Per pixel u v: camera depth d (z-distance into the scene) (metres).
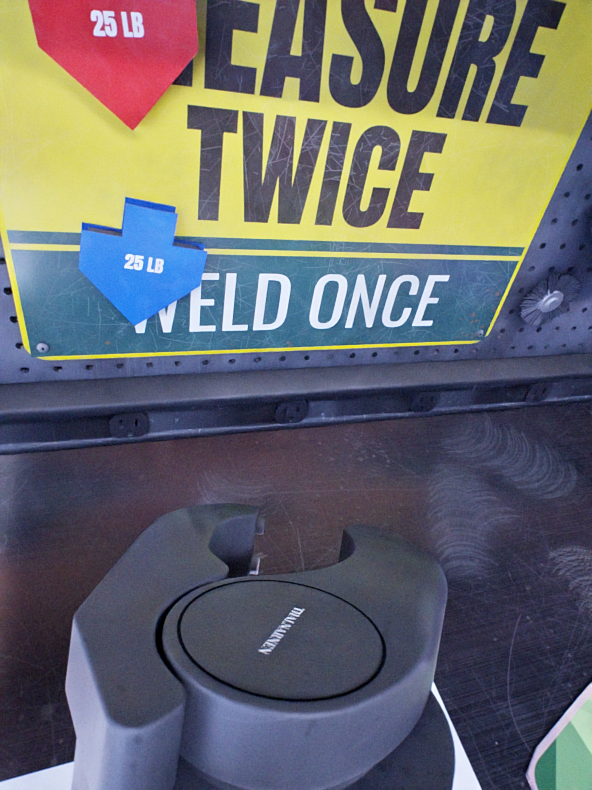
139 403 0.458
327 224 0.440
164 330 0.460
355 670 0.086
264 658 0.086
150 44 0.314
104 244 0.381
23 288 0.401
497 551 0.461
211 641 0.089
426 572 0.131
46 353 0.441
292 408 0.514
